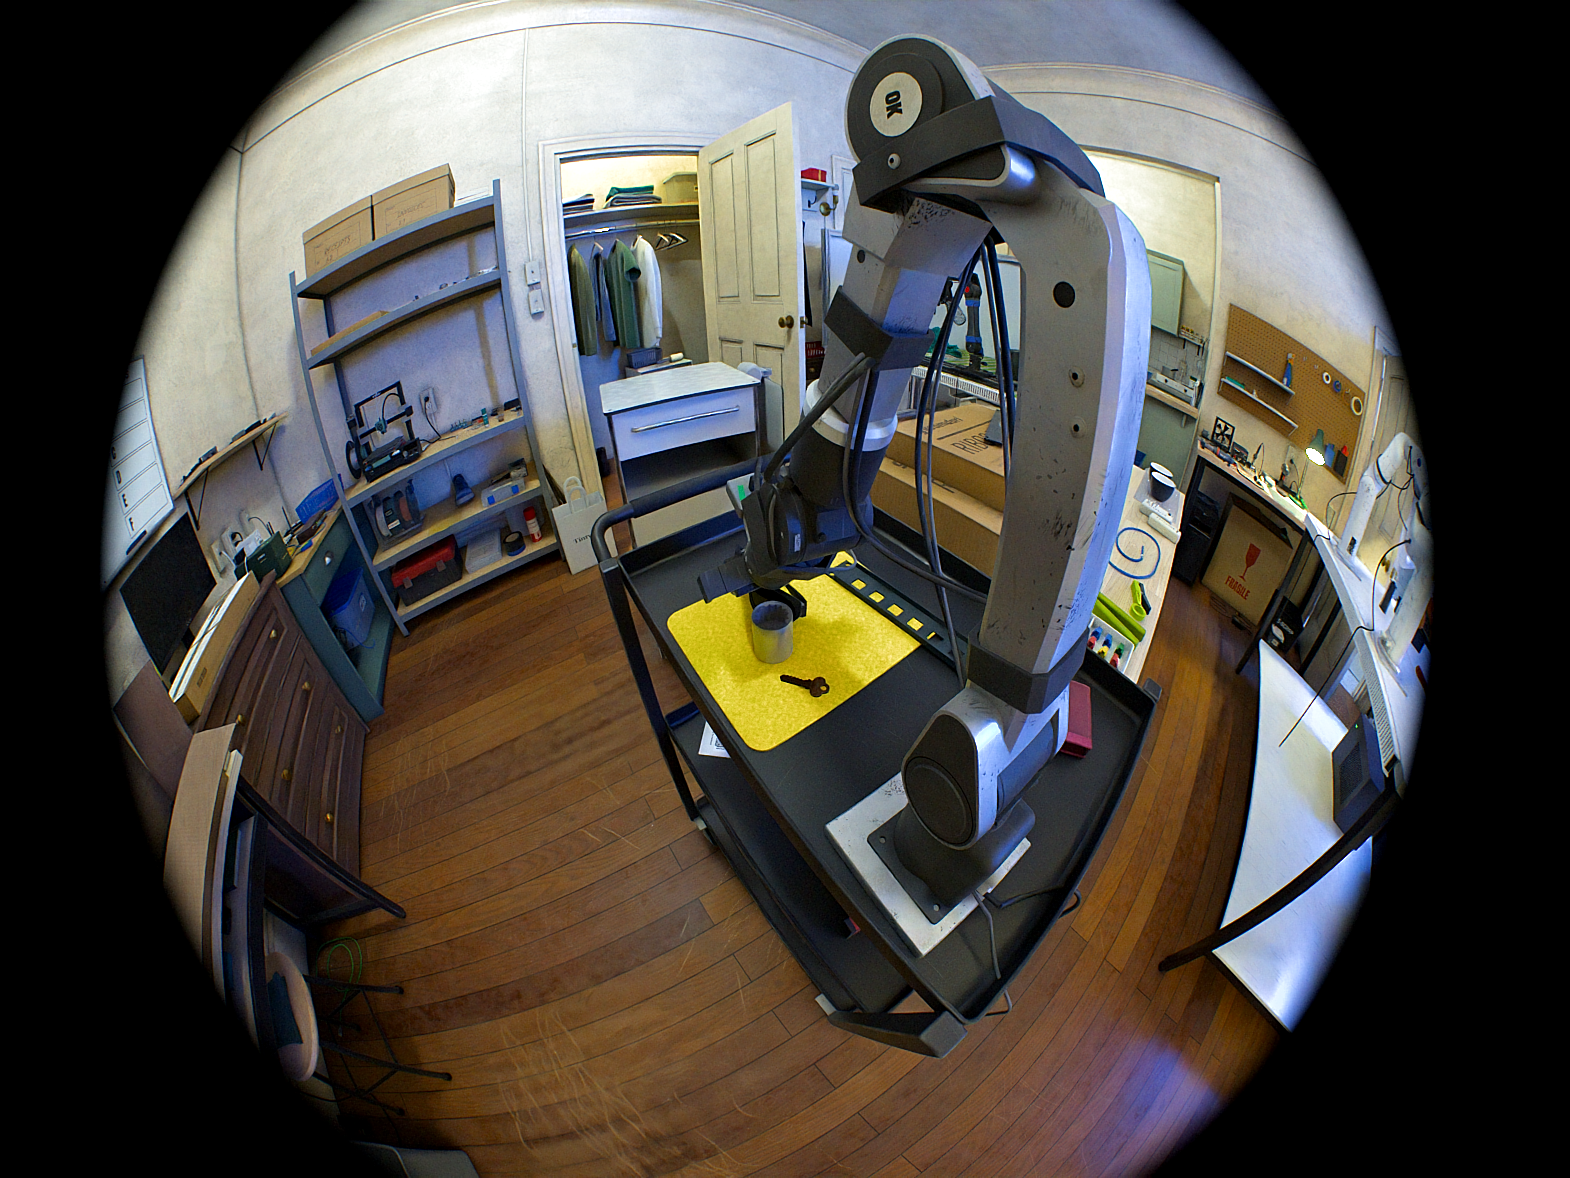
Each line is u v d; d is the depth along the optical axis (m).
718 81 1.482
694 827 1.055
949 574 0.561
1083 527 0.111
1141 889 0.669
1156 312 2.293
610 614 1.757
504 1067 0.434
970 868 0.203
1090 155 2.062
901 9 0.968
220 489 0.583
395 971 0.522
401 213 0.857
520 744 1.240
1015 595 0.144
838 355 0.201
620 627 0.600
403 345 1.384
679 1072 0.529
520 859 0.926
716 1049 0.584
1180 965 0.386
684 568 0.604
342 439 1.339
